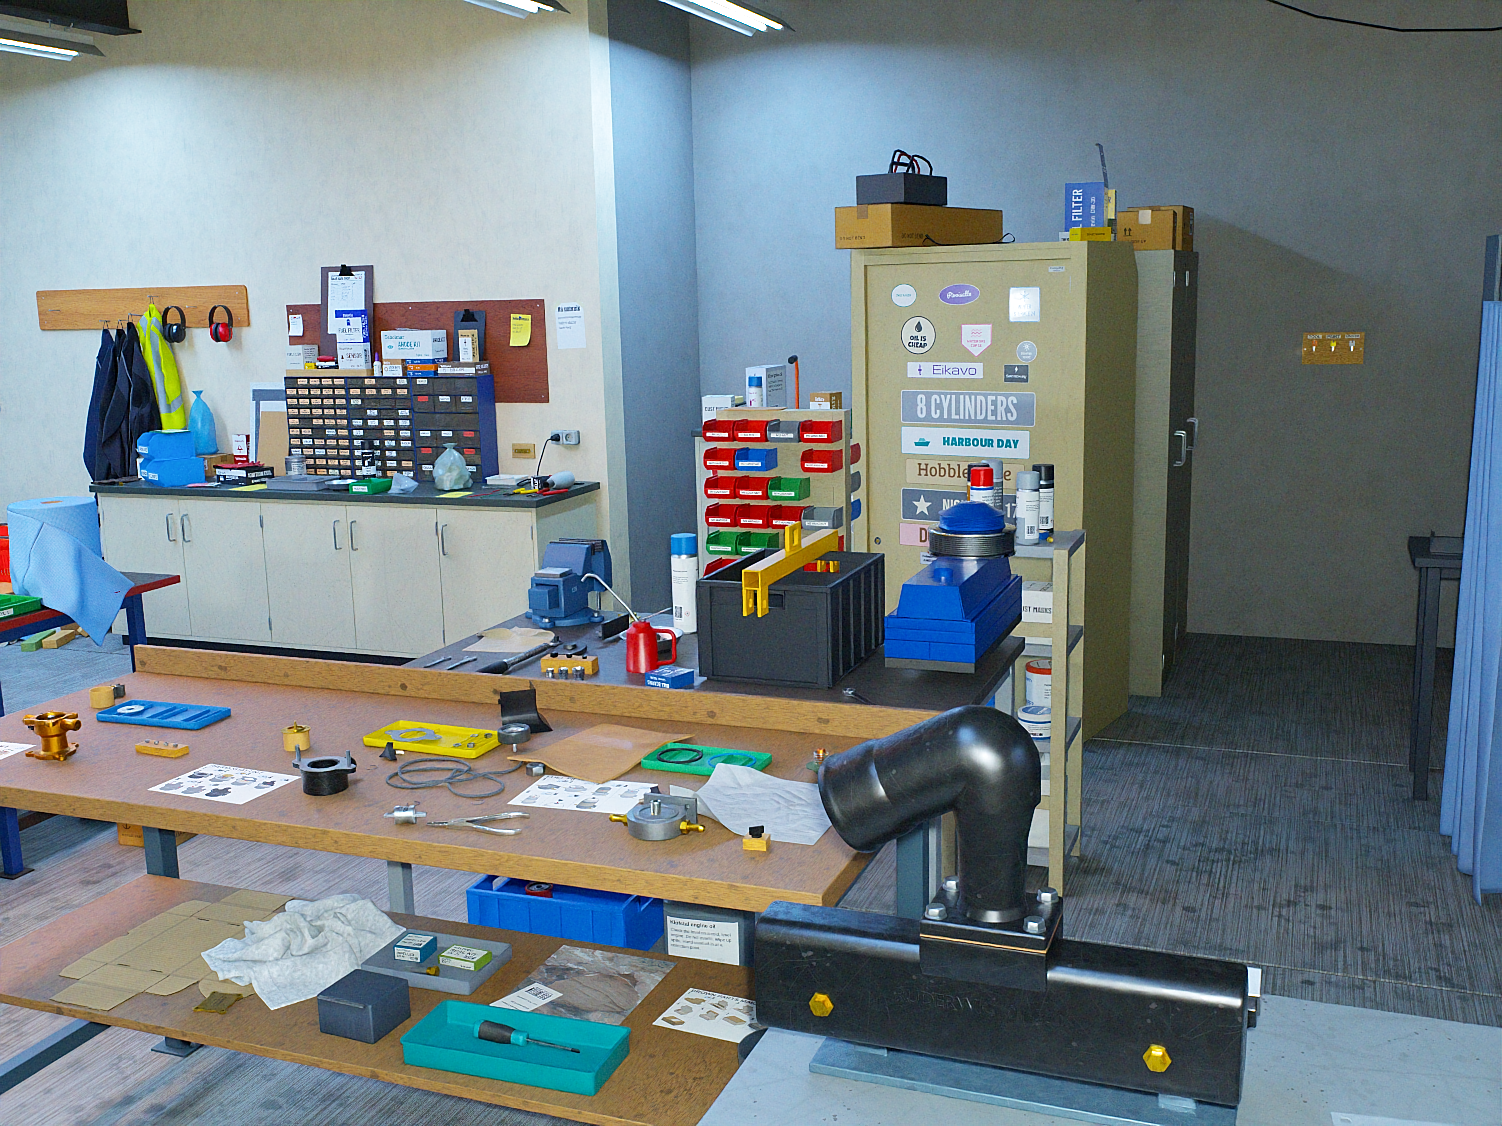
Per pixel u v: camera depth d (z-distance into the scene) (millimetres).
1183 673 6498
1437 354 6608
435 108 6939
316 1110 3201
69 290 7922
